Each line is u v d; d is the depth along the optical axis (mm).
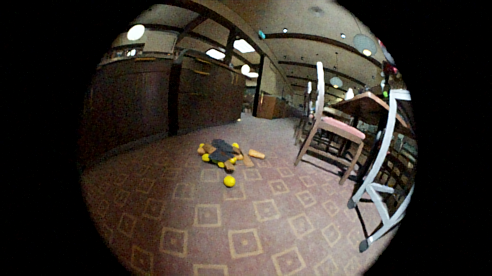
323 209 378
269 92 3844
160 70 534
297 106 8970
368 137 2166
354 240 145
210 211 348
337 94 4791
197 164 619
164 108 757
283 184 558
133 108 469
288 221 337
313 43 1457
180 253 157
